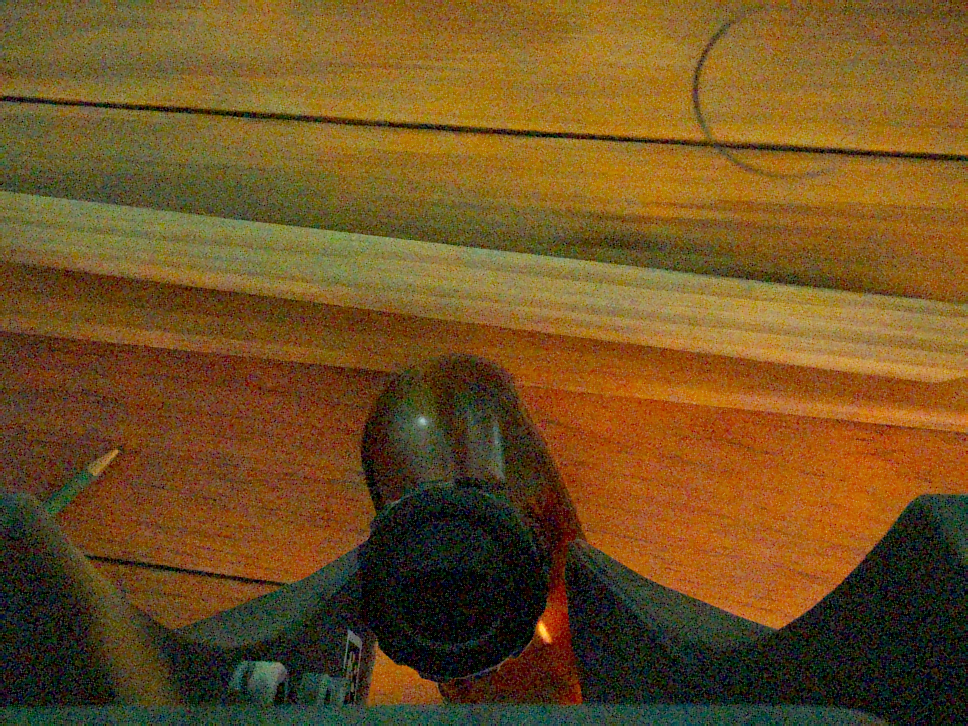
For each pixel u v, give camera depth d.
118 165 0.284
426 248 0.241
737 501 0.319
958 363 0.217
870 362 0.222
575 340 0.255
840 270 0.248
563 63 0.269
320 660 0.096
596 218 0.260
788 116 0.257
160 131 0.284
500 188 0.265
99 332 0.277
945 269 0.244
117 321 0.275
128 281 0.277
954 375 0.220
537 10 0.273
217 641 0.073
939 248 0.245
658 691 0.083
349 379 0.346
